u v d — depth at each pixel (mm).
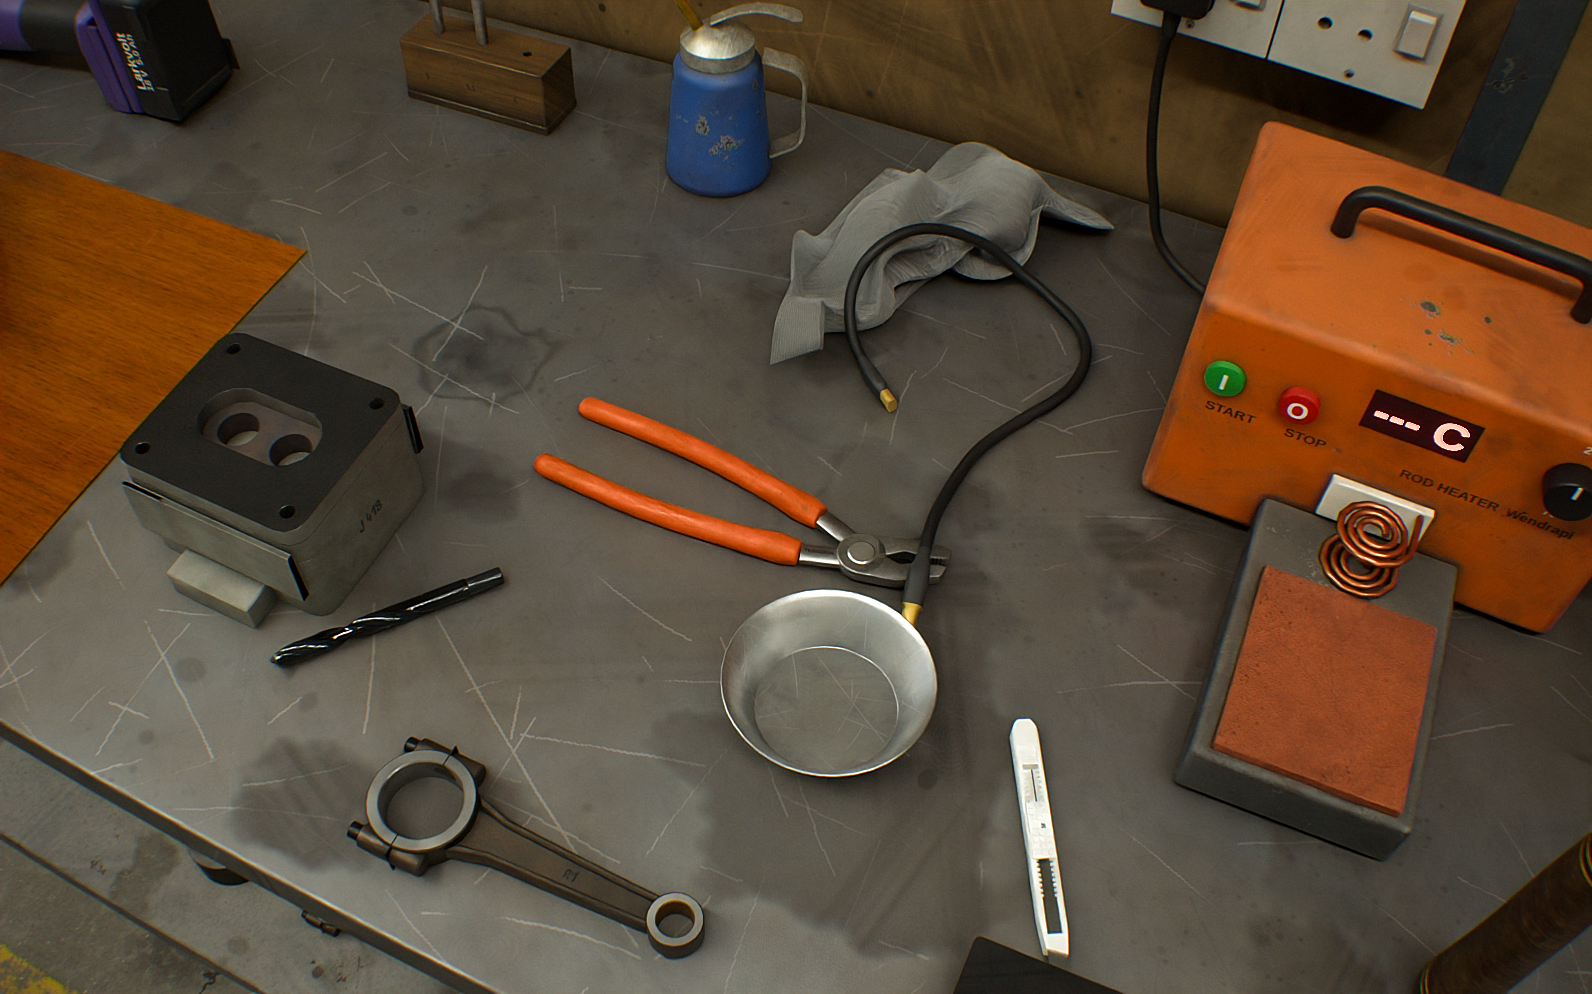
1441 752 723
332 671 746
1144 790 710
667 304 924
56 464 831
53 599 770
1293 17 804
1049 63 956
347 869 675
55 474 826
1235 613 725
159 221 974
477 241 961
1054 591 787
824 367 891
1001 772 716
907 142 1037
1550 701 743
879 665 741
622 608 775
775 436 854
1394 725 675
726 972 648
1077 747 725
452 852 669
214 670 744
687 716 734
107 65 1019
